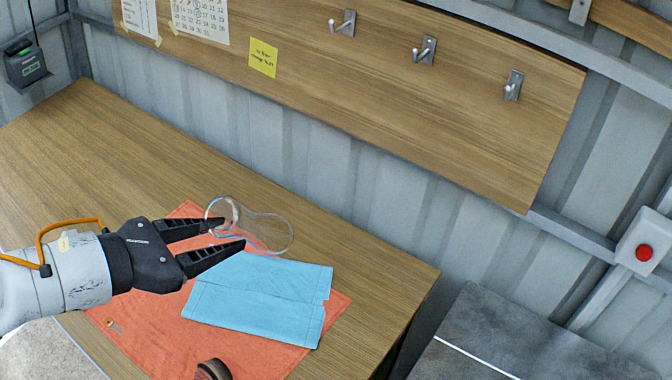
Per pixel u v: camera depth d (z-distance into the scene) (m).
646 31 0.531
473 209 0.951
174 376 0.793
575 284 0.901
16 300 0.335
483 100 0.733
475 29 0.670
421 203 1.027
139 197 1.120
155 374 0.789
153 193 1.135
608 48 0.624
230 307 0.915
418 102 0.809
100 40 1.442
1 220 1.010
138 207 1.096
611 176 0.722
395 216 1.097
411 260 1.045
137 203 1.105
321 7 0.807
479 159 0.801
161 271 0.438
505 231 0.934
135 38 1.197
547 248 0.890
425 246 1.120
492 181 0.810
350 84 0.873
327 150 1.103
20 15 1.261
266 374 0.819
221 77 1.124
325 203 1.219
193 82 1.284
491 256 0.992
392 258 1.046
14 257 0.341
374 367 0.848
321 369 0.838
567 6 0.589
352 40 0.813
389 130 0.883
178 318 0.887
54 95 1.437
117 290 0.421
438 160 0.856
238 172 1.213
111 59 1.463
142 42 1.187
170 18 1.061
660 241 0.628
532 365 0.825
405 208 1.064
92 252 0.397
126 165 1.202
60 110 1.372
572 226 0.806
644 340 0.866
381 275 1.010
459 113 0.773
